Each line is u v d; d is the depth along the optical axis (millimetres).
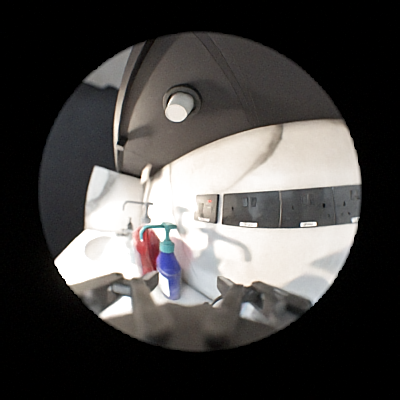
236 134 236
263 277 102
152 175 716
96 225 366
